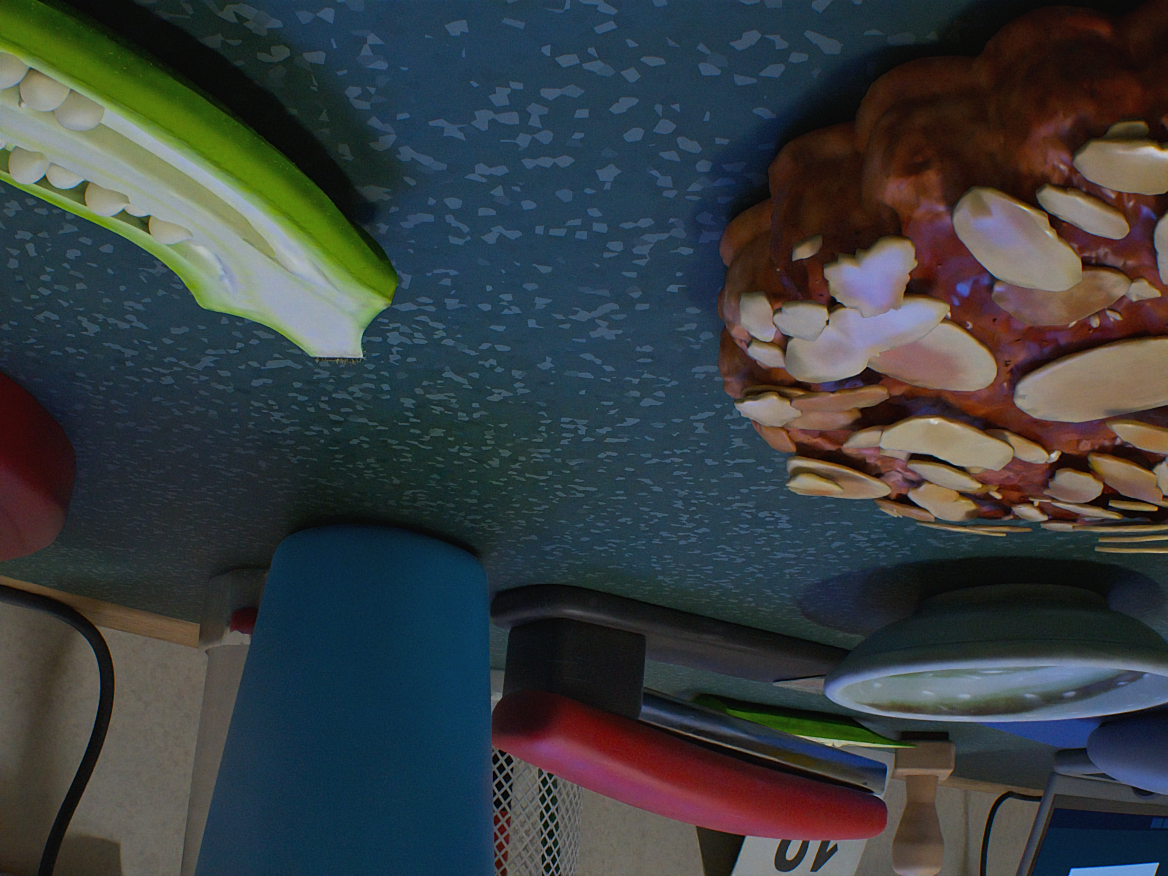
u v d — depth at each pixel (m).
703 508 0.201
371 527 0.230
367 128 0.099
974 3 0.071
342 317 0.114
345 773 0.207
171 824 0.443
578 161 0.101
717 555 0.232
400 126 0.098
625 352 0.141
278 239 0.102
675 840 0.648
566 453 0.180
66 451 0.197
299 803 0.206
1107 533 0.189
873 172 0.081
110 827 0.425
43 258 0.128
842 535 0.209
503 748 0.279
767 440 0.128
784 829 0.298
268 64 0.090
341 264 0.102
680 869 0.648
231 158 0.087
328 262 0.102
